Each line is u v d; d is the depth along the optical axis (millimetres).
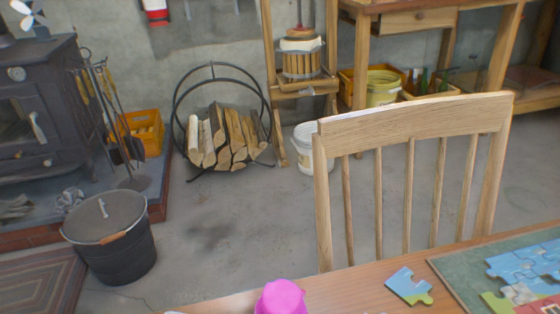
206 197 1882
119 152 1665
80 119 1673
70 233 1279
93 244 1262
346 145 638
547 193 1705
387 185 1851
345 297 467
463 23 2387
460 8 1724
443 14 1702
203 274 1445
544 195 1694
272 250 1528
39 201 1676
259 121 2097
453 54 2495
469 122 664
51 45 1559
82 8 1870
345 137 628
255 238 1597
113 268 1356
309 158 1907
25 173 1629
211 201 1849
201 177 2046
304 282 492
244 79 2263
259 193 1876
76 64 1745
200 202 1849
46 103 1514
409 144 673
